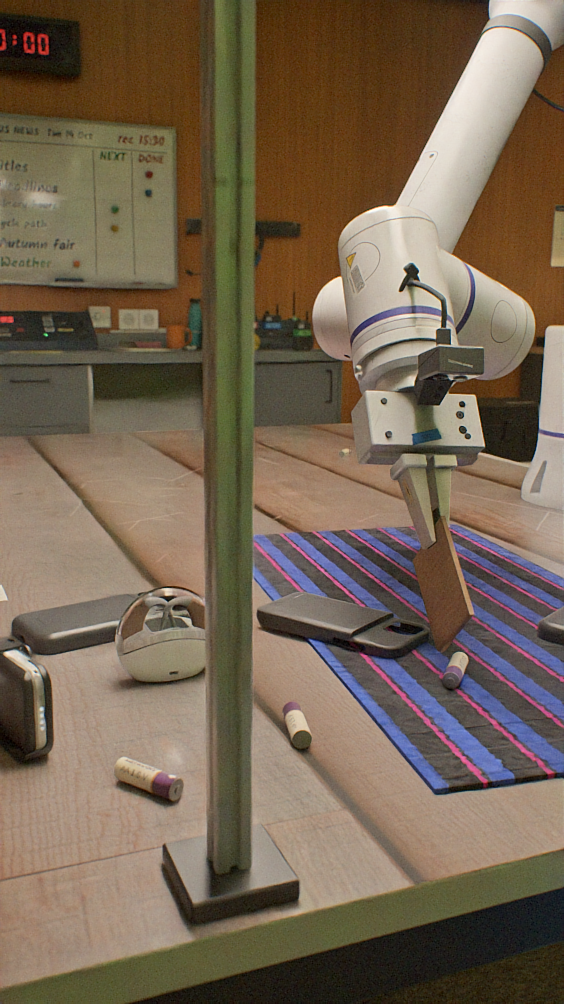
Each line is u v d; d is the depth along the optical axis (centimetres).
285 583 102.4
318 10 396.9
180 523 132.5
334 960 49.7
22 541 121.4
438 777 60.0
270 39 392.1
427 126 425.5
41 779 60.1
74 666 79.1
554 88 445.0
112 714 69.8
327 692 74.3
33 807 56.7
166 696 73.2
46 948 44.2
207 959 45.5
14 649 65.5
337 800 57.9
